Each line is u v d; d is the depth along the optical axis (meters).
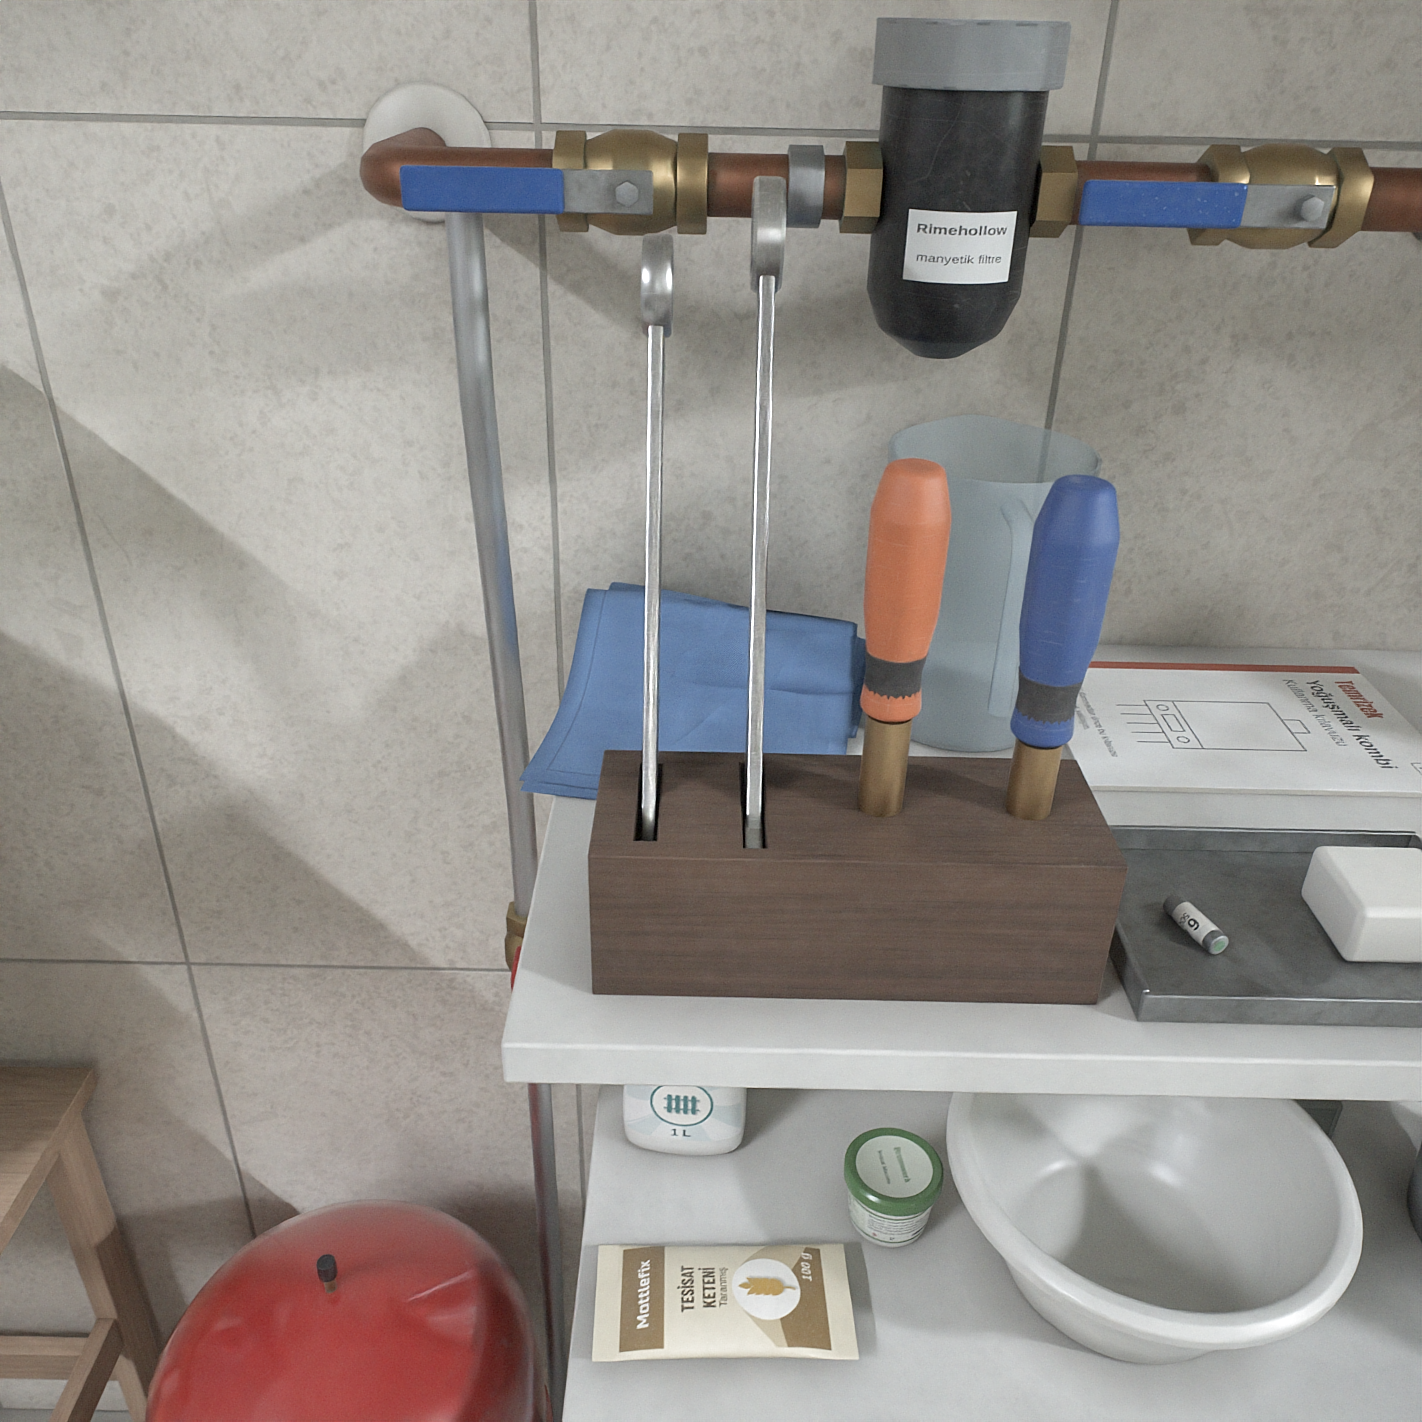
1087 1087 0.499
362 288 0.714
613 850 0.484
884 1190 0.851
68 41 0.653
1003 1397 0.780
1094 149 0.675
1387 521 0.778
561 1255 1.136
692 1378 0.787
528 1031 0.497
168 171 0.684
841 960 0.505
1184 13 0.642
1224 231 0.568
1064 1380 0.790
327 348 0.731
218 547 0.794
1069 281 0.709
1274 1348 0.812
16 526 0.789
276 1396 0.805
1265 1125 0.865
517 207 0.543
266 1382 0.811
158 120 0.673
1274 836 0.605
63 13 0.647
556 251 0.703
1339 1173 0.805
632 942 0.502
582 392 0.743
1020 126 0.533
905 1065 0.494
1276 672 0.778
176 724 0.860
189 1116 1.051
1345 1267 0.744
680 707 0.711
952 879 0.484
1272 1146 0.857
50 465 0.768
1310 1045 0.498
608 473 0.767
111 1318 1.104
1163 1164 0.919
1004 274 0.564
